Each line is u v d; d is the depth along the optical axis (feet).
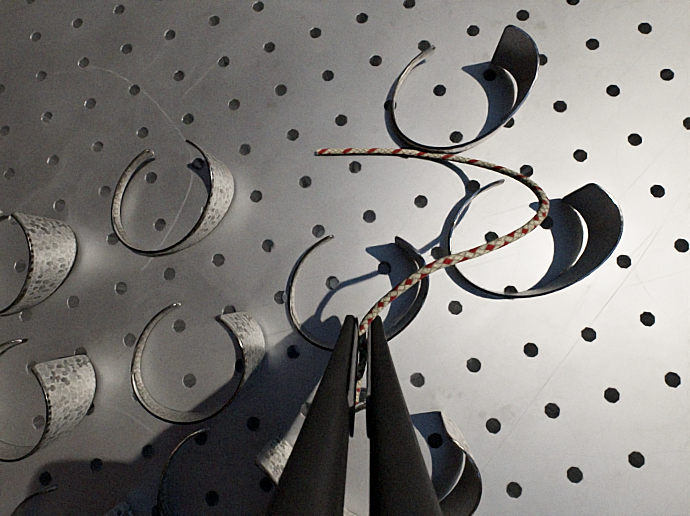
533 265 0.420
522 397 0.400
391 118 0.448
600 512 0.377
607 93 0.460
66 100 0.510
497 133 0.447
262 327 0.437
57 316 0.463
